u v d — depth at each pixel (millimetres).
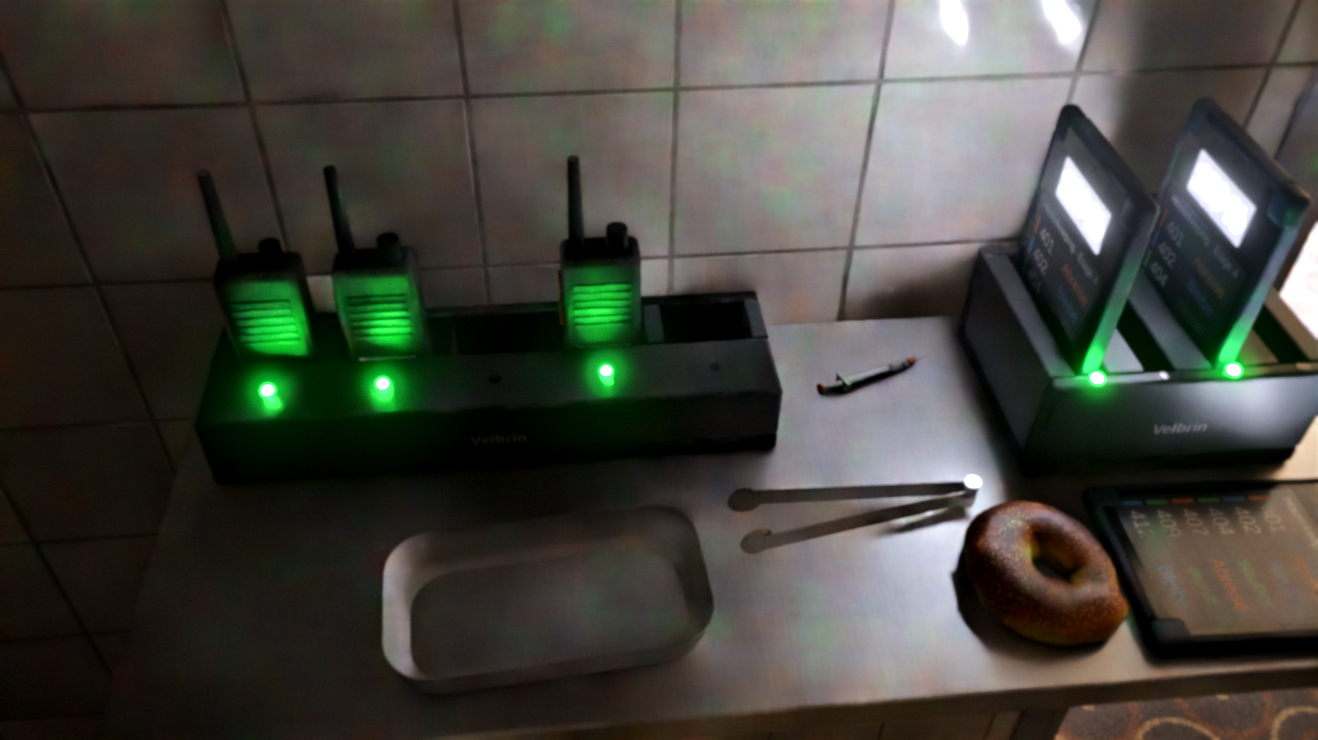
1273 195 673
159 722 631
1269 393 741
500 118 789
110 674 1191
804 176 848
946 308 954
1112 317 701
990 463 789
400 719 633
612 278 755
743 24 759
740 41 767
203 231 827
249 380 758
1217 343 737
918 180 861
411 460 767
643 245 876
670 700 644
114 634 1143
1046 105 827
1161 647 665
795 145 828
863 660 666
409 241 852
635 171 829
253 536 732
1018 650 673
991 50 791
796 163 839
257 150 787
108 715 634
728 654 668
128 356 901
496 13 736
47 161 777
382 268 736
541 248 869
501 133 797
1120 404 734
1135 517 737
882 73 796
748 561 721
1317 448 805
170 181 797
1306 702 1771
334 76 755
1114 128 847
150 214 813
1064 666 665
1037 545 711
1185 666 666
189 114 763
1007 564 685
